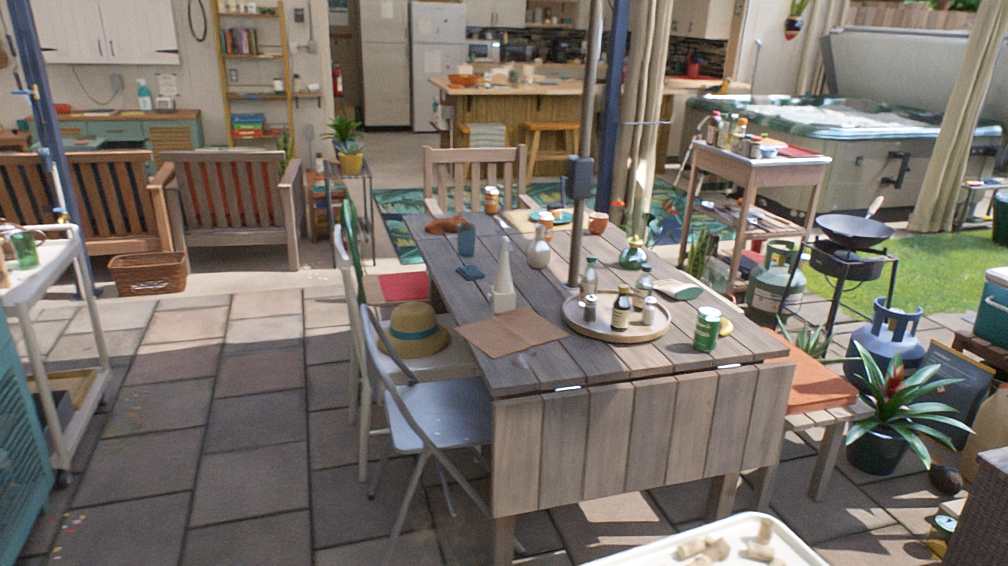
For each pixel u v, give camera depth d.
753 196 4.391
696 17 7.776
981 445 2.449
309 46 6.238
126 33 5.644
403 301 2.802
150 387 2.934
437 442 1.907
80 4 5.472
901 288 4.318
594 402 1.735
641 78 4.141
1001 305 2.658
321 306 3.774
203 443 2.600
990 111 5.921
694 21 7.808
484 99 6.385
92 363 3.105
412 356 2.348
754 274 3.733
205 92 6.169
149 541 2.110
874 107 6.979
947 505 2.299
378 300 2.801
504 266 2.028
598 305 2.088
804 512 2.342
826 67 7.478
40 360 2.113
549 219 2.653
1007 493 1.763
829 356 3.432
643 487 1.898
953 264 4.791
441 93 6.908
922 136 5.413
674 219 5.600
